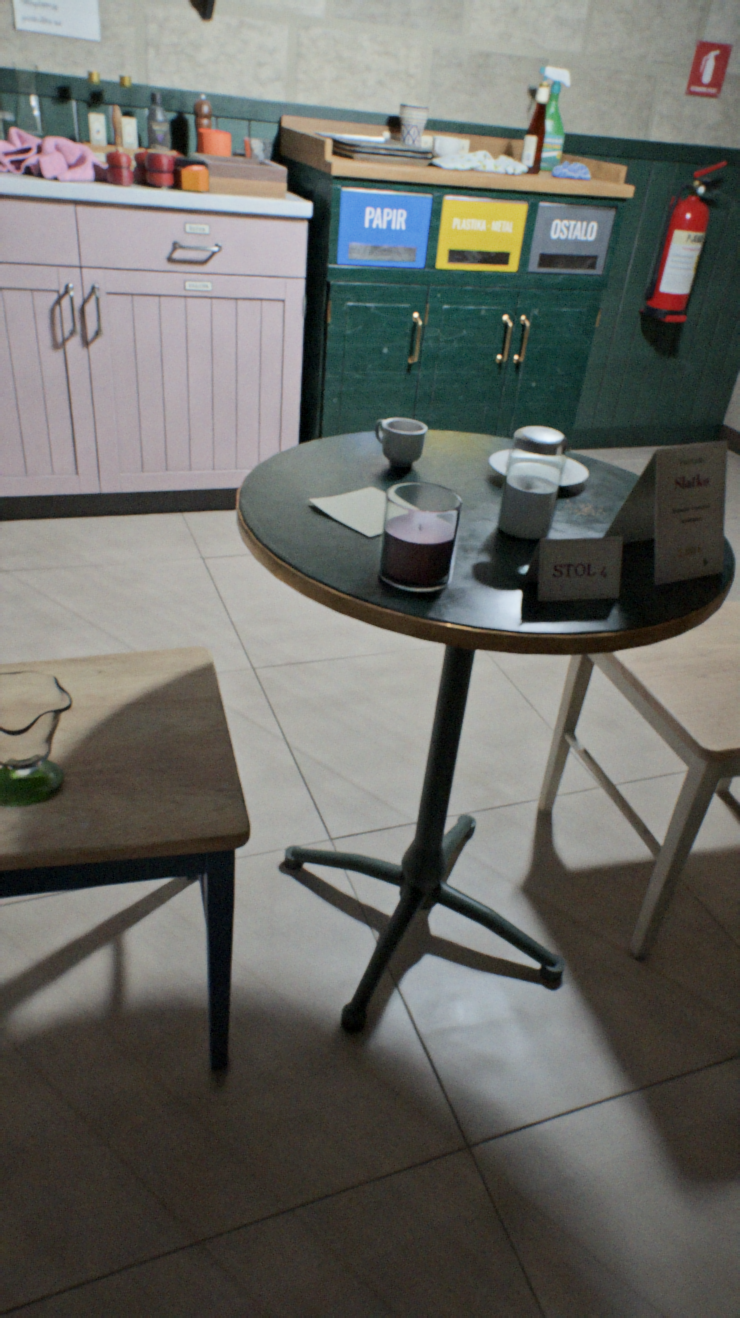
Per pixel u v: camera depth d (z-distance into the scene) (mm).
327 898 1557
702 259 3534
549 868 1674
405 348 2744
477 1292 1074
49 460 2571
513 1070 1318
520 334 2863
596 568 954
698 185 3239
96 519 2748
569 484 1209
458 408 2917
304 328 2804
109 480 2656
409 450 1222
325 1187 1156
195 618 2312
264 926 1493
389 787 1823
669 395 3819
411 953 1476
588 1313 1069
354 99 2805
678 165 3296
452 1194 1163
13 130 2353
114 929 1460
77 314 2394
